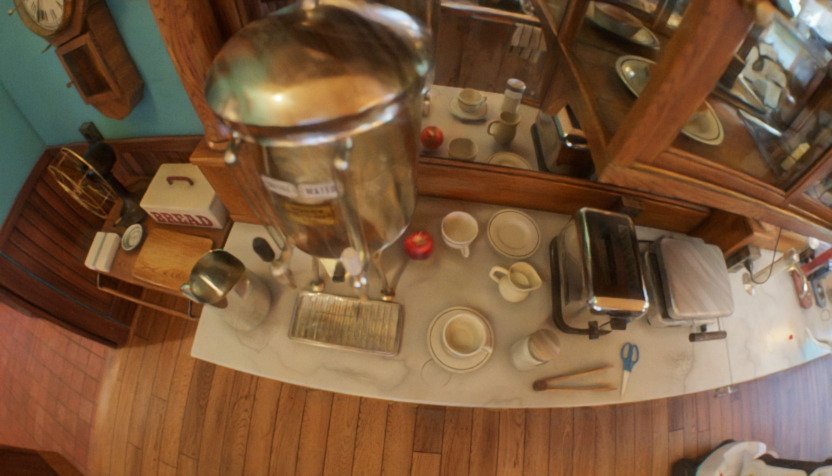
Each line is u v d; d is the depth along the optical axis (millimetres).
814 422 1164
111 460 946
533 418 1381
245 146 296
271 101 240
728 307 599
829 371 1393
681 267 642
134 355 1299
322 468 1195
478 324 632
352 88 254
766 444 1177
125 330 1325
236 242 736
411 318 682
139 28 430
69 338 1228
